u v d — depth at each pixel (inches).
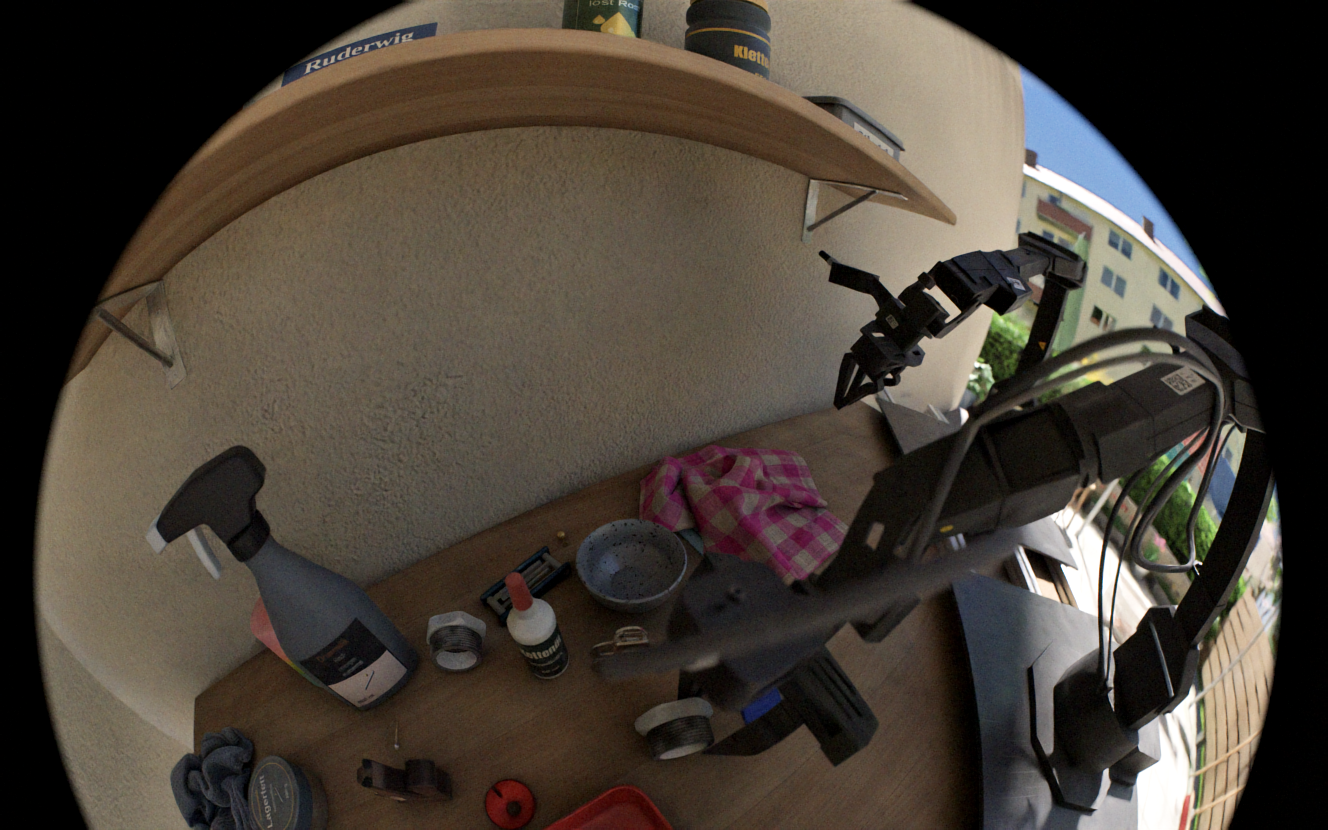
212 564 4.82
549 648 10.75
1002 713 9.67
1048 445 4.08
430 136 4.44
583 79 3.21
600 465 19.62
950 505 5.45
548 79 2.96
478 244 8.84
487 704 11.47
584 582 12.60
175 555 6.63
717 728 11.36
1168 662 3.90
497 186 7.46
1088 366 2.31
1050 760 7.79
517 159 6.93
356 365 9.18
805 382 24.49
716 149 9.32
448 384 12.04
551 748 10.73
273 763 7.29
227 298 3.92
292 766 7.58
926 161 11.85
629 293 13.51
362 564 14.35
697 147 9.01
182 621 7.80
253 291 4.60
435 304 9.58
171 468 5.19
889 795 9.63
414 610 13.61
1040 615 12.47
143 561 5.09
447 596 14.14
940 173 13.04
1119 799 5.62
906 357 11.67
